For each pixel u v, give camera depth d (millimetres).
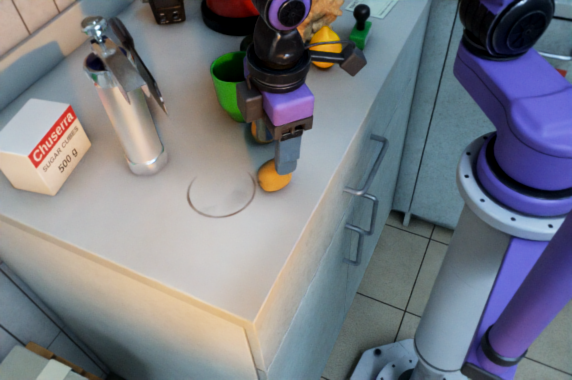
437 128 1321
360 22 864
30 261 853
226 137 766
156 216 674
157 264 624
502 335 403
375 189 1168
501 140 532
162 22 975
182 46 933
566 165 487
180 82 862
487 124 1241
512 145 511
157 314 740
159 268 620
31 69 870
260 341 637
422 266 1623
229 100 730
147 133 672
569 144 473
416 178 1508
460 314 758
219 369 825
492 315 489
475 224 614
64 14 899
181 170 726
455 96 1222
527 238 537
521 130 492
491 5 516
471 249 645
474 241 631
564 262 306
